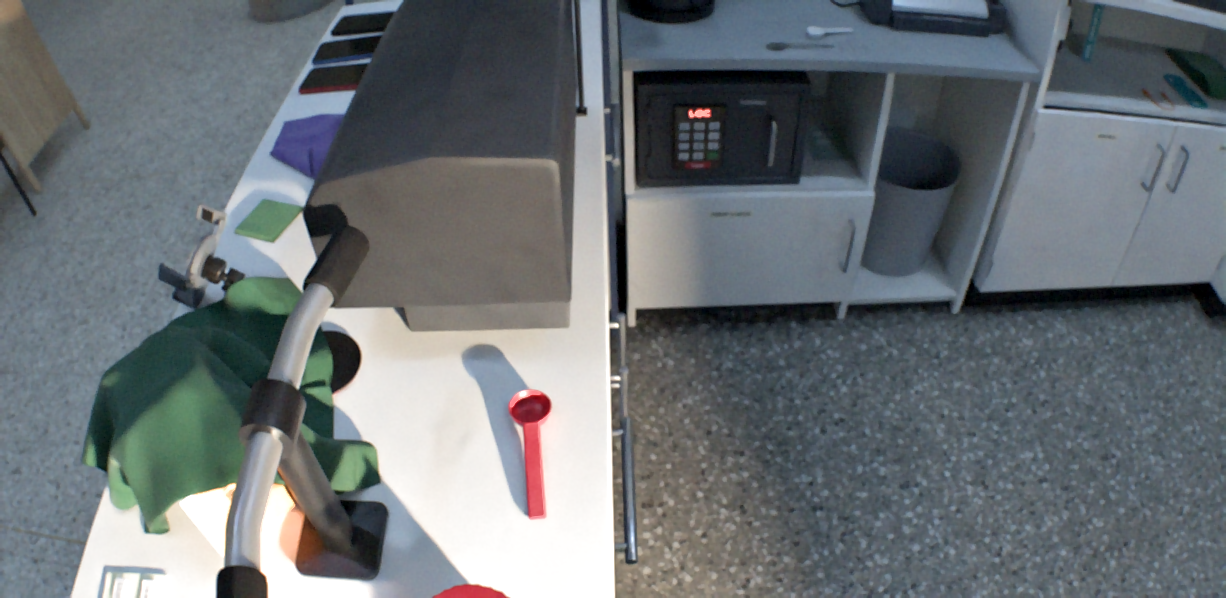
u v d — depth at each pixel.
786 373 1.839
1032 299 1.945
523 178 0.593
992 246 1.775
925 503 1.555
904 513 1.542
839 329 1.931
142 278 2.180
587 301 0.759
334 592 0.545
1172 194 1.619
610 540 0.577
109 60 3.458
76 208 2.489
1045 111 1.487
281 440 0.454
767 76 1.537
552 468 0.625
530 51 0.704
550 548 0.573
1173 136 1.500
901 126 2.010
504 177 0.593
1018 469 1.589
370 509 0.593
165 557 0.559
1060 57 1.644
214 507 0.529
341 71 1.113
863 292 1.924
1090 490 1.521
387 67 0.718
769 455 1.676
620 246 2.184
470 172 0.589
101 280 2.184
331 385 0.689
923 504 1.553
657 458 1.687
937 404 1.742
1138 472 1.534
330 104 1.059
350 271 0.562
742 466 1.660
